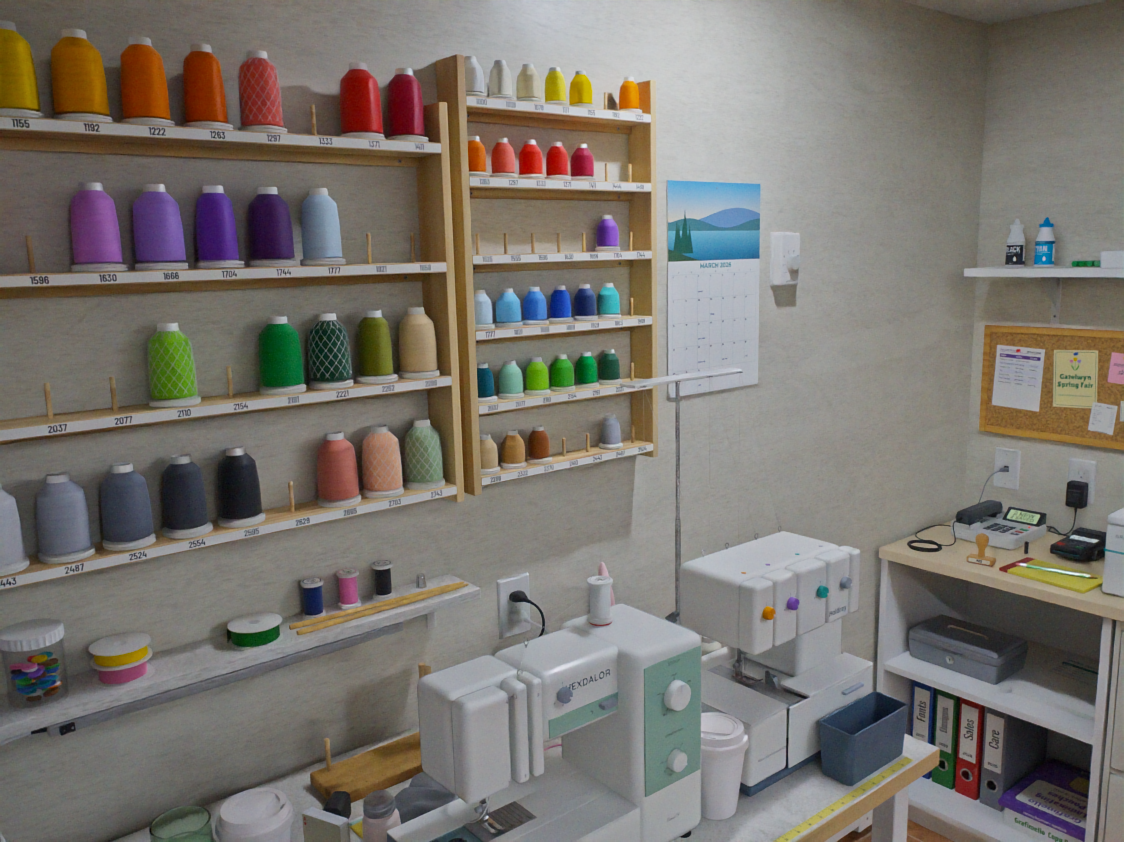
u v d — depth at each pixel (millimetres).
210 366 1336
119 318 1252
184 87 1228
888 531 2529
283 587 1447
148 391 1287
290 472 1432
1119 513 2080
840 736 1376
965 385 2694
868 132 2253
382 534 1546
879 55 2243
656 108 1813
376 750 1478
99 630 1285
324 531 1480
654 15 1781
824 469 2308
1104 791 2119
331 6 1383
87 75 1130
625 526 1899
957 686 2382
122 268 1185
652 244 1765
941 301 2556
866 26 2198
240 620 1377
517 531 1724
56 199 1189
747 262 2028
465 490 1598
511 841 1123
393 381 1444
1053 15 2413
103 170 1219
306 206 1344
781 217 2088
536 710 1107
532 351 1695
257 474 1339
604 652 1180
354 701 1551
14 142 1142
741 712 1359
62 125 1114
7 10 1131
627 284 1821
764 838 1267
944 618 2603
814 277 2190
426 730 1113
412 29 1469
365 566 1533
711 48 1887
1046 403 2542
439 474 1519
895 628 2541
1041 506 2600
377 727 1586
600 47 1708
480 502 1664
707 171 1923
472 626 1686
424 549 1601
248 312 1361
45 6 1156
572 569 1822
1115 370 2397
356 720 1558
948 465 2689
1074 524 2513
